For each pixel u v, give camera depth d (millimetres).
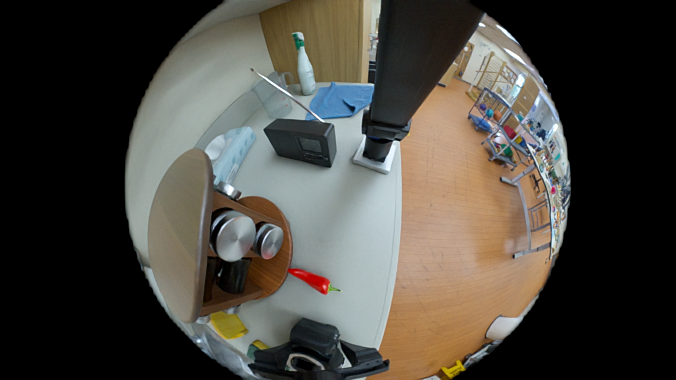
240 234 100
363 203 264
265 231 148
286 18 248
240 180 297
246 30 210
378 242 227
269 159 325
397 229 237
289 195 275
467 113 2074
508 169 1362
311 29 315
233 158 289
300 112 425
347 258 216
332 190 279
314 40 365
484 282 713
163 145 134
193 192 70
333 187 282
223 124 335
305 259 215
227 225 84
